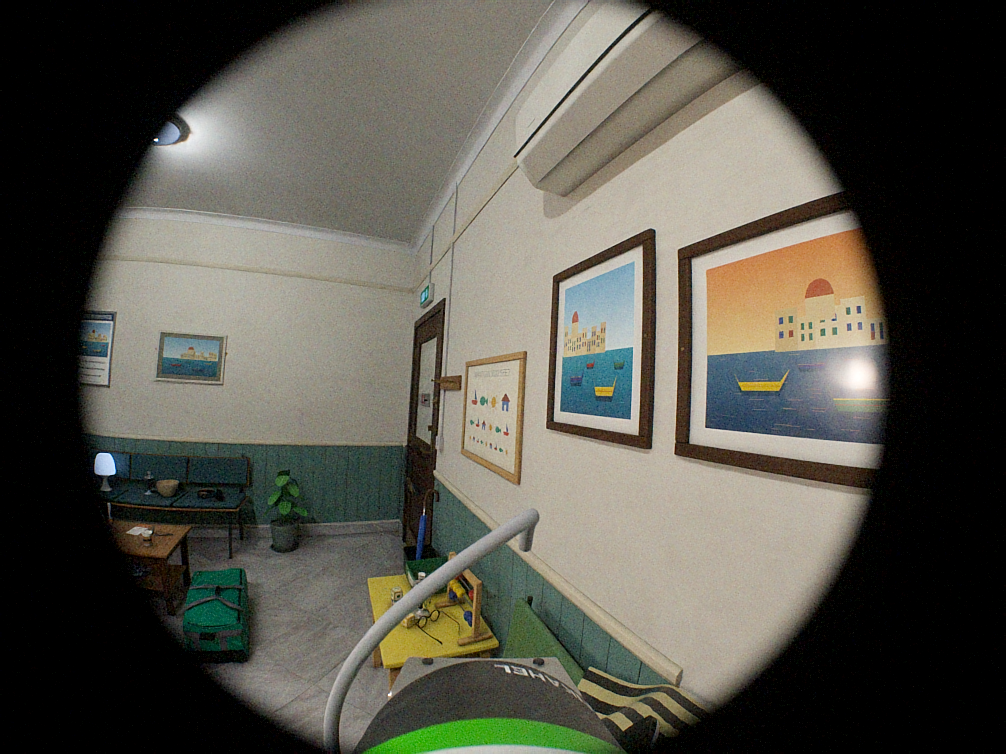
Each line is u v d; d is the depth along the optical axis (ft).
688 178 2.397
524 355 4.493
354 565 9.298
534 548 4.025
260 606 6.891
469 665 0.388
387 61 4.881
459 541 6.306
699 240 2.318
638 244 2.791
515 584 4.318
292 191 8.790
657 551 2.468
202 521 9.720
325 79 5.183
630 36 2.071
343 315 11.523
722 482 2.069
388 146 7.032
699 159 2.303
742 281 1.999
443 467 7.610
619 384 2.941
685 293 2.347
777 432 1.766
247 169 7.686
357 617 7.016
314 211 9.924
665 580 2.369
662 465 2.511
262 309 10.581
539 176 3.554
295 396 10.919
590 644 2.961
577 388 3.461
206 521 9.766
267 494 10.493
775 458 1.733
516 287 4.915
